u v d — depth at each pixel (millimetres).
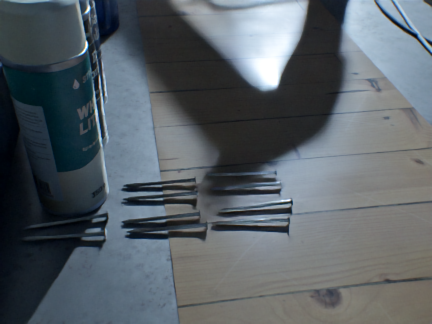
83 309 393
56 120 401
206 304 398
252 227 466
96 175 459
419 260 442
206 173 525
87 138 429
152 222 468
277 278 420
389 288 417
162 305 397
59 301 398
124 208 482
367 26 841
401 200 503
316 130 595
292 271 427
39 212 474
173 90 658
